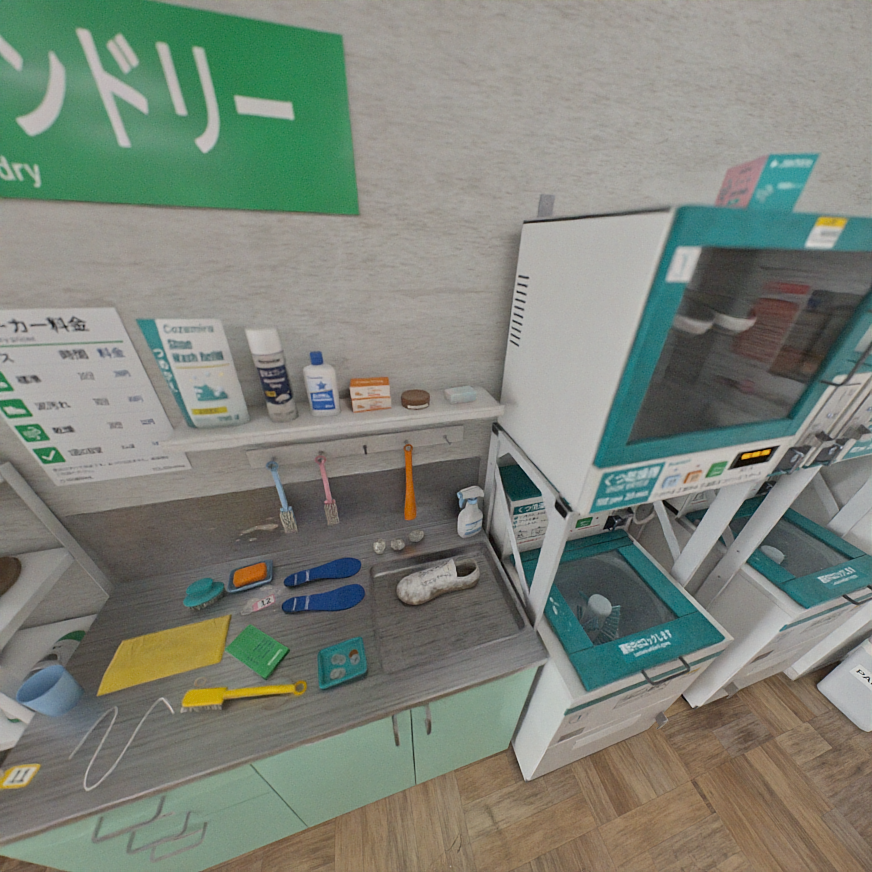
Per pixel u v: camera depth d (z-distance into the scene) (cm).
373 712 74.3
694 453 68.8
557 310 68.2
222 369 69.4
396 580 103.0
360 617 92.9
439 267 80.5
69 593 98.5
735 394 85.8
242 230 66.5
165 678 78.9
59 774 64.5
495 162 72.6
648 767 129.1
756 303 79.0
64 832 65.7
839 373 68.2
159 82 53.5
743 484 88.1
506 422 98.6
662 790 123.7
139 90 53.3
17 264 60.1
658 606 107.1
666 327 49.2
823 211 103.4
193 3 51.0
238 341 76.6
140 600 95.6
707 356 91.4
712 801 121.6
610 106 73.2
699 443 67.1
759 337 79.3
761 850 111.9
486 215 77.5
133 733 70.1
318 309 77.8
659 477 69.3
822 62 80.8
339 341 82.9
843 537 133.5
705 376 92.6
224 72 54.8
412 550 113.5
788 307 73.4
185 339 65.5
